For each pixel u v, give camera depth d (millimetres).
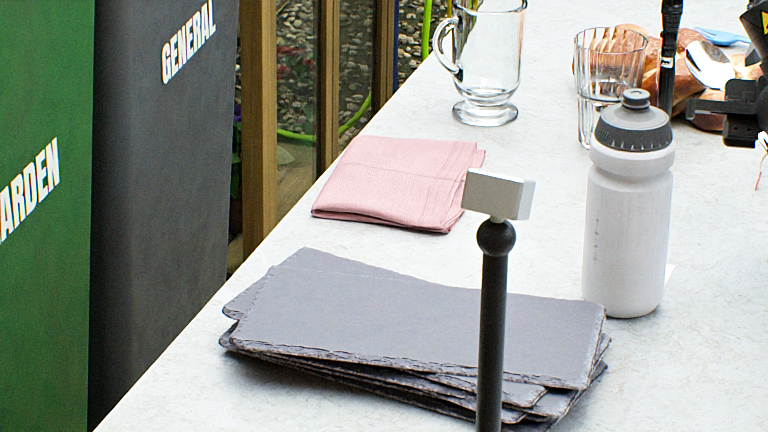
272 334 1875
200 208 2980
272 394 1865
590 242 1976
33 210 2436
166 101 2779
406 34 4582
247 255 3341
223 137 3019
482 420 1600
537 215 2182
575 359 1848
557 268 2081
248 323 1891
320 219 2165
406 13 4691
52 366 2572
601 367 1905
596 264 1977
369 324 1893
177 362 1911
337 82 3577
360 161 2250
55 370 2584
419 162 2268
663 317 1999
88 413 2859
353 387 1878
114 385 2831
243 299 1942
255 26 3179
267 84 3234
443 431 1817
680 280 2064
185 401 1853
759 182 2260
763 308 2017
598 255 1972
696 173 2277
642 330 1976
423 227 2143
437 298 1935
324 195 2181
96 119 2654
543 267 2082
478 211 1524
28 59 2351
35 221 2447
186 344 1939
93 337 2802
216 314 1989
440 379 1832
